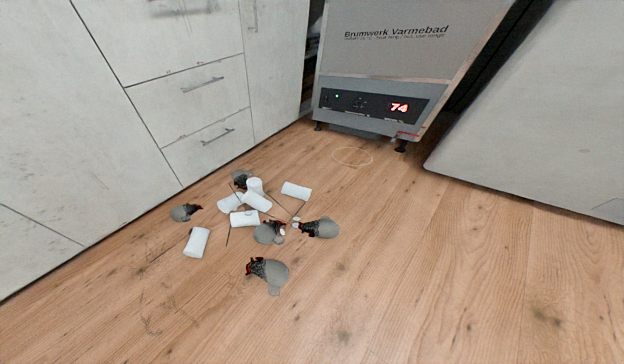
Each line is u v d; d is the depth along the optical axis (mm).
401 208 711
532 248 556
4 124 409
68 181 541
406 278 539
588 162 513
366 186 814
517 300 473
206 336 498
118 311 570
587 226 582
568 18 416
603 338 409
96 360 490
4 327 577
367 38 752
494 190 719
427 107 759
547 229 590
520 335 428
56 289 646
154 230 781
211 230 746
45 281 673
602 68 424
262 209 746
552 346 410
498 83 536
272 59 832
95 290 626
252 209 799
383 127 914
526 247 560
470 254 565
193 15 547
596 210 554
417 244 606
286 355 452
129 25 466
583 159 516
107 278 652
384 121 895
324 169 929
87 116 498
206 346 483
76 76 447
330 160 975
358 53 802
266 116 998
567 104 481
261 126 1011
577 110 477
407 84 757
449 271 539
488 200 691
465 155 679
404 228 651
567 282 487
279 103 1018
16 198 483
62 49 412
